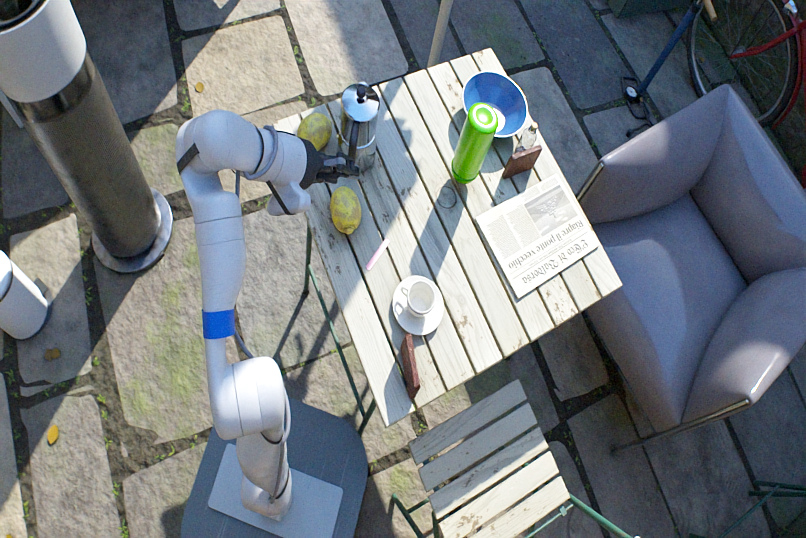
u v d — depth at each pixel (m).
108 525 1.503
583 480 1.802
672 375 1.492
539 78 2.464
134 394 1.658
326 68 2.272
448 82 1.403
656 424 1.563
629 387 1.643
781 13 2.007
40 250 1.770
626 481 1.824
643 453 1.873
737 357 1.320
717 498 1.852
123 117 2.022
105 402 1.631
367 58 2.332
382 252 1.185
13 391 1.584
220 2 2.321
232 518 1.310
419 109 1.354
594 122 2.422
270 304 1.847
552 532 1.720
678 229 1.639
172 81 2.122
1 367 1.604
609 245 1.605
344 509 1.365
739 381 1.261
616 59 2.614
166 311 1.775
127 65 2.116
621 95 2.523
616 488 1.808
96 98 1.273
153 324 1.751
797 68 2.036
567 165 2.298
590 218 1.579
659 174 1.494
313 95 2.209
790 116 2.536
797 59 2.019
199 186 0.704
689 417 1.425
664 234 1.620
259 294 1.854
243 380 0.705
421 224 1.229
